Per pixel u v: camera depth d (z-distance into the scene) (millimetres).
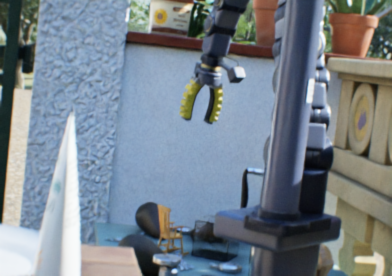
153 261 1589
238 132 2138
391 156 1773
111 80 2065
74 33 2038
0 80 2069
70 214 526
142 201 2124
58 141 2063
